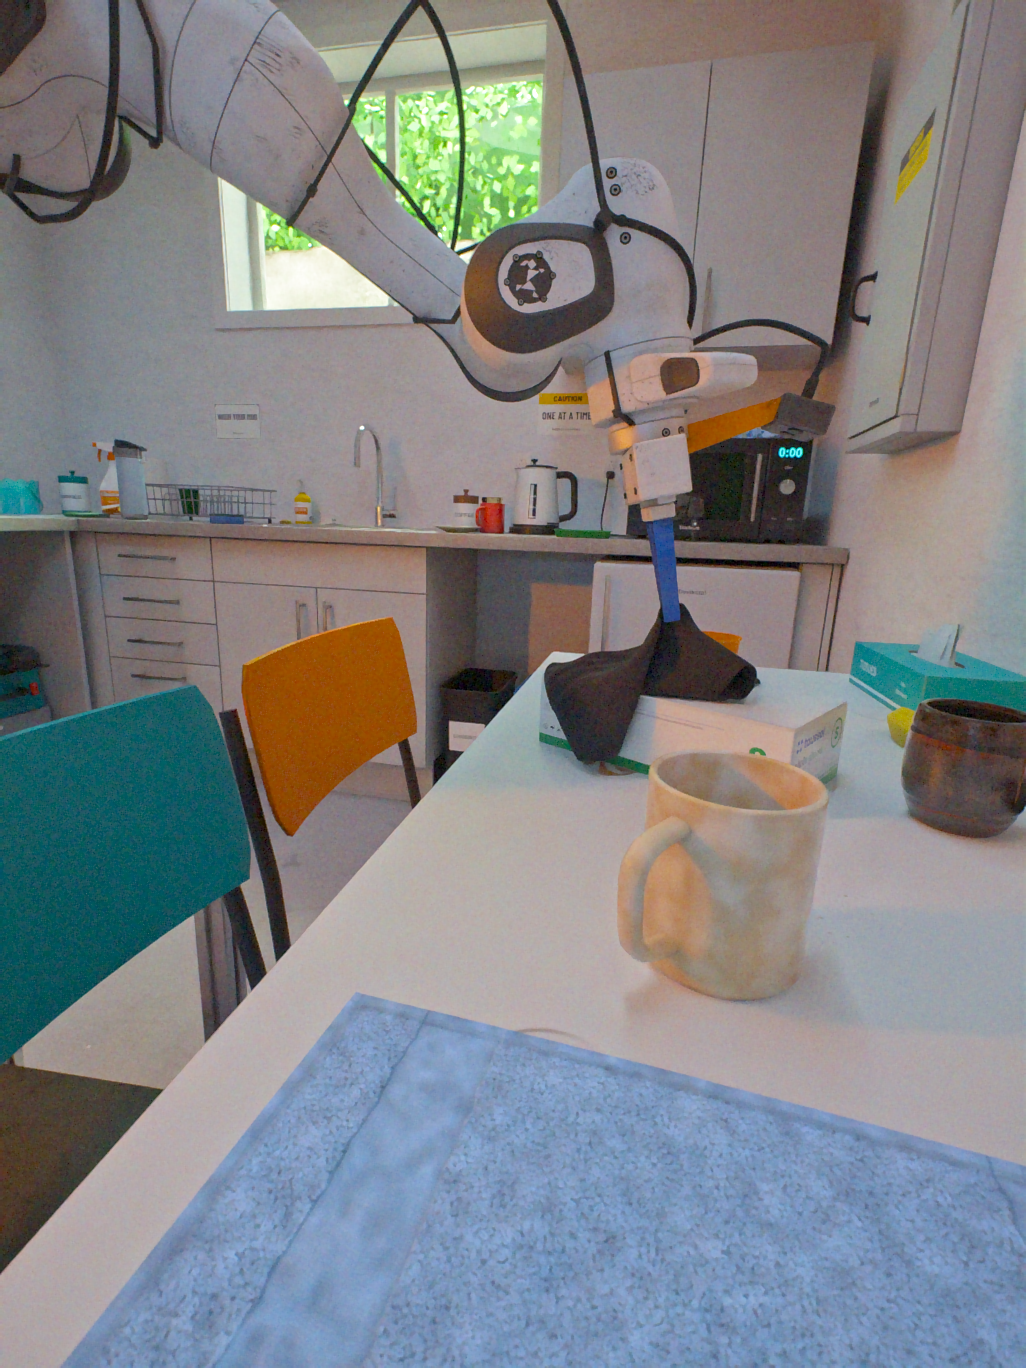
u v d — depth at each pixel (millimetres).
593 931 353
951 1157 229
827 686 930
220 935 801
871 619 1504
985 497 1022
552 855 432
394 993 303
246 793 693
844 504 1819
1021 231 991
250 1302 180
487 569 2577
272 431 2644
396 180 569
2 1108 798
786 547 1745
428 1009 294
